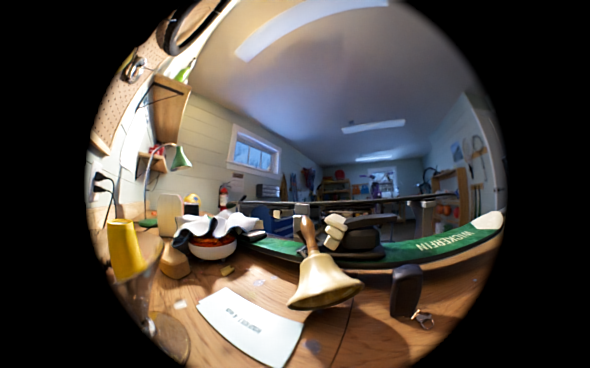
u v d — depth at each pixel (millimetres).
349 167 4461
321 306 93
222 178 1315
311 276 90
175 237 128
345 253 138
